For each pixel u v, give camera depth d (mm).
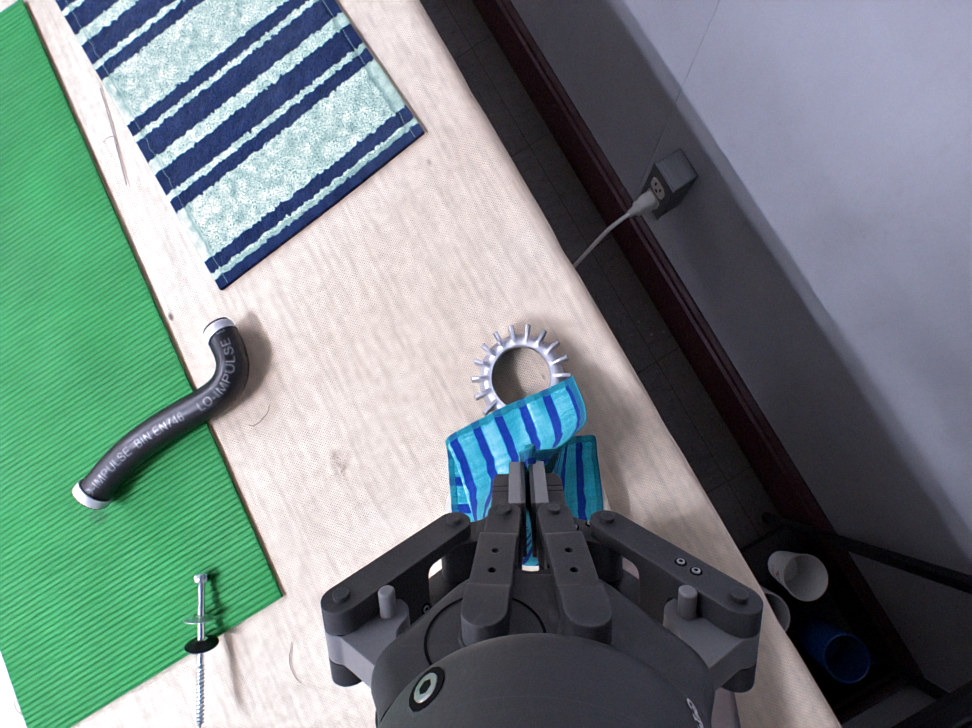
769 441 1047
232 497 406
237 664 396
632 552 163
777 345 864
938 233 496
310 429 409
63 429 427
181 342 428
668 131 847
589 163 1193
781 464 1044
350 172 422
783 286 767
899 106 470
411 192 419
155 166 442
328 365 413
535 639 96
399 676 124
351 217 423
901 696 953
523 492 201
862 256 598
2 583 419
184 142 442
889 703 954
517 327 400
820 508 1012
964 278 495
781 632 363
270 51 441
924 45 425
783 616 981
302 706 388
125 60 456
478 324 403
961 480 629
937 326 550
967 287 496
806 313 748
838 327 699
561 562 150
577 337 394
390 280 414
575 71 1058
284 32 442
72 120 456
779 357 877
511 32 1237
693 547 370
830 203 603
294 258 425
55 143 456
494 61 1368
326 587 395
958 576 649
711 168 787
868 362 678
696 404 1227
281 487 407
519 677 89
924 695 927
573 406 353
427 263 412
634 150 991
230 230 429
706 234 898
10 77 468
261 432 413
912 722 504
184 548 406
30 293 443
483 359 400
